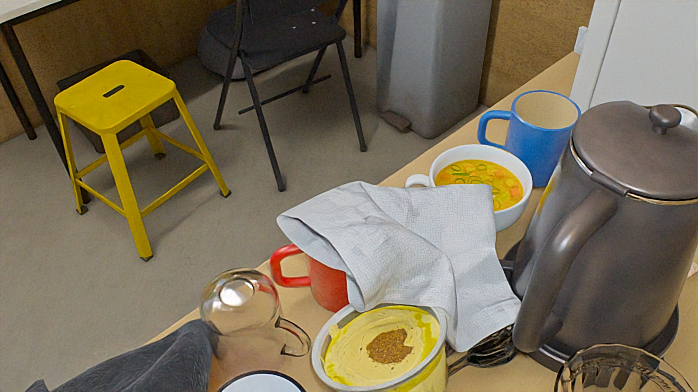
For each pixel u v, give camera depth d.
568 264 0.415
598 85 0.749
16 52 1.597
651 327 0.511
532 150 0.692
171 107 2.299
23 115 2.206
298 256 0.665
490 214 0.603
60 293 1.746
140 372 0.549
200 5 2.592
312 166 2.122
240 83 2.518
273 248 1.851
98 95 1.676
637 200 0.424
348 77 2.030
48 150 2.234
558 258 0.412
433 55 1.958
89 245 1.880
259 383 0.453
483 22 2.037
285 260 0.661
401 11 1.960
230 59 1.822
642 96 0.710
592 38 0.723
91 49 2.343
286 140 2.232
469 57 2.091
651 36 0.664
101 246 1.876
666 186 0.416
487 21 2.052
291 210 0.550
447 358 0.568
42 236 1.914
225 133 2.274
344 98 2.416
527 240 0.551
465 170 0.702
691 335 0.576
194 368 0.527
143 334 1.637
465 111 2.274
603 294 0.484
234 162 2.150
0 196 2.058
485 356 0.556
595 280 0.480
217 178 1.952
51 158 2.199
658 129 0.451
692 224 0.435
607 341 0.516
